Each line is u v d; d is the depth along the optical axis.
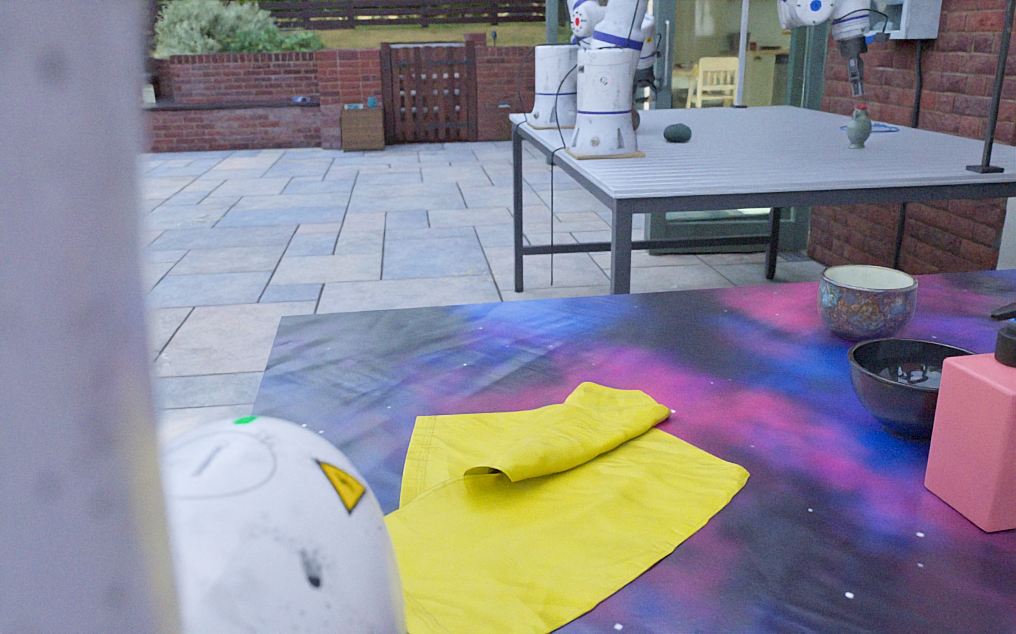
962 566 0.637
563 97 3.066
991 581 0.619
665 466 0.783
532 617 0.589
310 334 1.165
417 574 0.638
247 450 0.308
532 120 3.133
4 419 0.071
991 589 0.610
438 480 0.772
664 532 0.685
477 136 9.379
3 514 0.072
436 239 4.948
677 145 2.586
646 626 0.580
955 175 1.975
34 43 0.066
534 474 0.749
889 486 0.749
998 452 0.655
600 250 3.877
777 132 2.848
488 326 1.180
